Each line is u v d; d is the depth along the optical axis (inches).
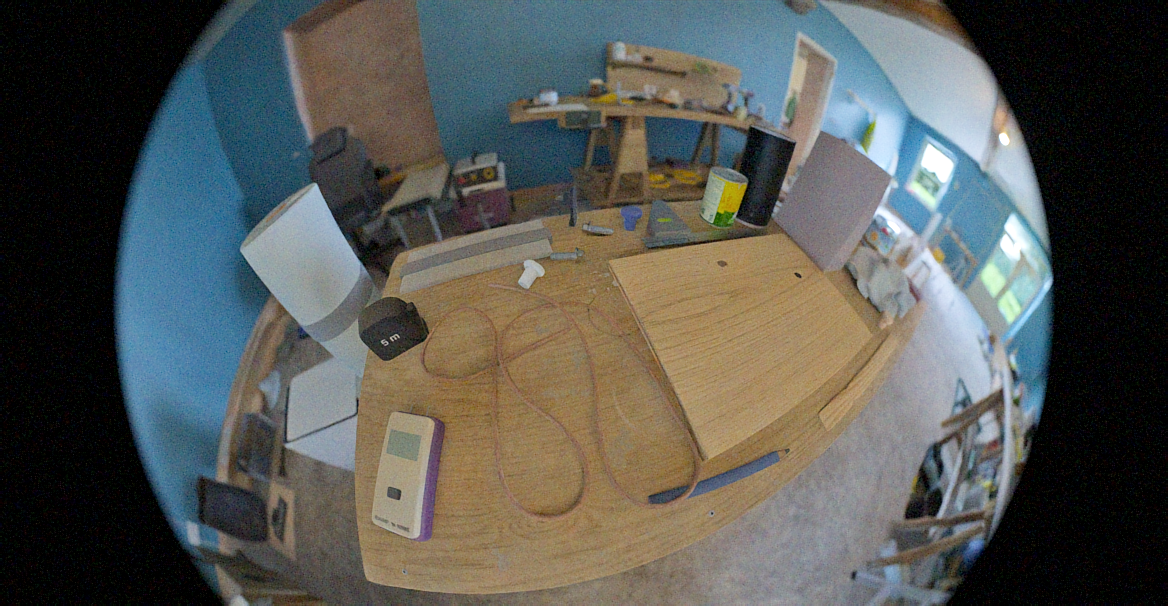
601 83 56.07
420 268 14.60
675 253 15.03
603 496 7.62
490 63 49.47
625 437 9.04
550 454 8.64
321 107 42.35
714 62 56.72
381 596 15.09
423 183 55.22
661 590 20.85
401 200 48.47
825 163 12.57
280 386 36.56
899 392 33.28
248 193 35.82
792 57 53.87
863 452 27.73
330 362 24.15
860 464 26.39
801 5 30.62
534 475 8.11
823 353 10.15
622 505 7.37
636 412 9.68
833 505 23.30
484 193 59.71
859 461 26.87
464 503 7.19
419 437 7.76
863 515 19.24
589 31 48.11
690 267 14.23
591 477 8.08
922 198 93.99
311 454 19.73
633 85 61.56
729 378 9.80
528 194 85.21
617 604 19.87
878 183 8.92
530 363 11.14
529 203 83.27
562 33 47.36
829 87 63.13
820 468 28.72
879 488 21.22
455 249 15.68
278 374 36.77
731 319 11.80
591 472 8.21
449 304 13.36
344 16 22.93
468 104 56.71
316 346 45.72
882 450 26.22
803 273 14.17
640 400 10.00
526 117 41.93
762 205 16.76
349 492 26.40
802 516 24.04
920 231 102.70
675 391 9.75
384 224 79.40
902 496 16.89
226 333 29.48
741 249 15.53
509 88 56.85
